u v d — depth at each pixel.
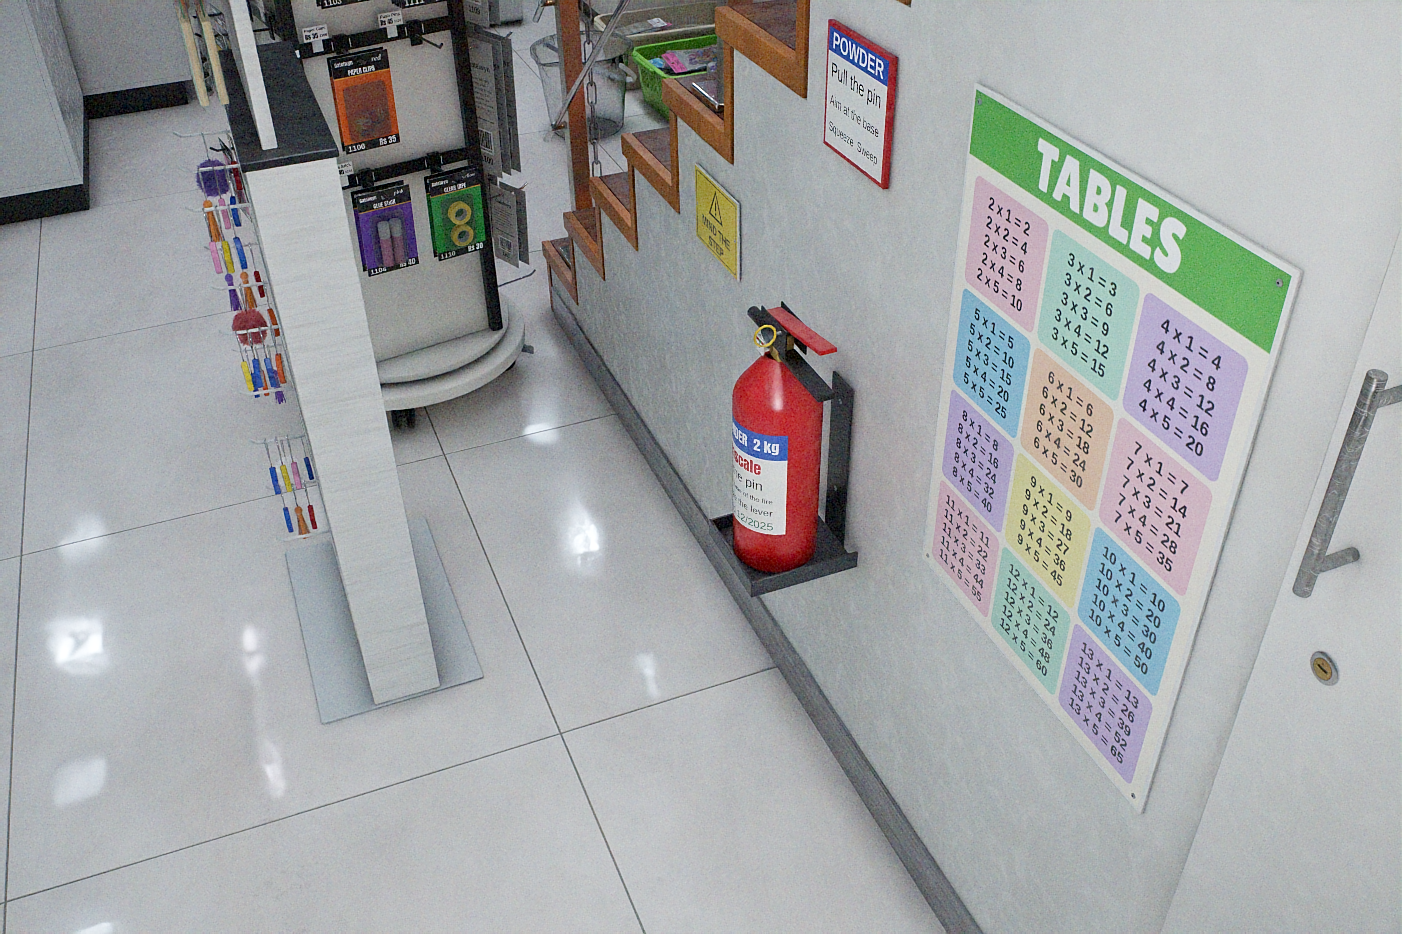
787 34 1.548
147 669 2.059
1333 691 0.861
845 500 1.624
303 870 1.738
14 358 2.878
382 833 1.787
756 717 1.953
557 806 1.821
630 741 1.918
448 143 2.399
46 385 2.780
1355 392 0.782
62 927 1.668
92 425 2.646
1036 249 1.098
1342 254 0.793
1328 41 0.763
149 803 1.836
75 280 3.186
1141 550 1.059
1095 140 0.994
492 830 1.789
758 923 1.659
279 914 1.681
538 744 1.917
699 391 2.098
